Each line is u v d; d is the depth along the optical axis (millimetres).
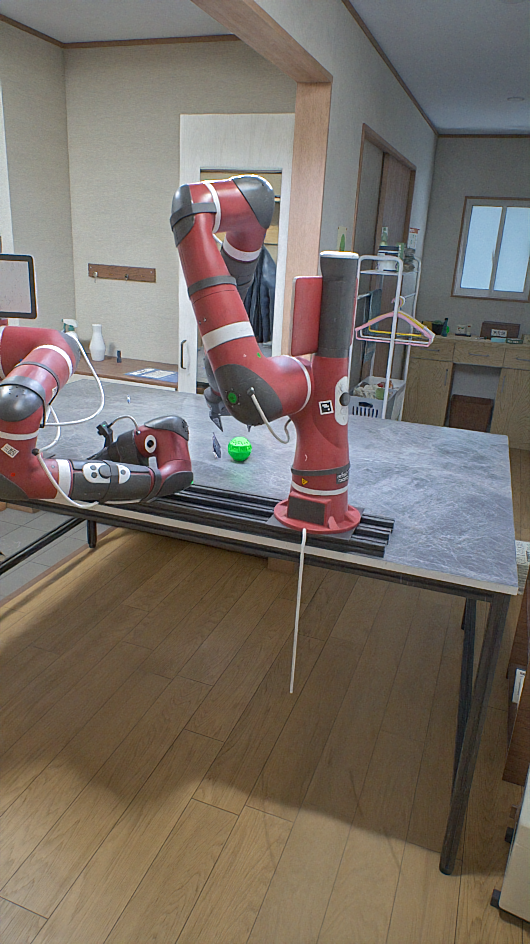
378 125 3231
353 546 1463
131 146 3253
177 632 2604
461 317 5504
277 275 2720
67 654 2431
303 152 2506
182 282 2882
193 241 1285
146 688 2273
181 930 1489
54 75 3196
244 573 3092
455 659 2533
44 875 1597
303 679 2367
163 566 3114
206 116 2625
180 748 2016
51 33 3064
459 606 2912
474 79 3450
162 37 3027
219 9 1701
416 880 1639
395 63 3235
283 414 1383
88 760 1951
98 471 1422
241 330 1298
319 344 1390
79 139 3341
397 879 1638
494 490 1893
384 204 3794
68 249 3514
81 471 1406
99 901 1543
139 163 3265
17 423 1258
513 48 2892
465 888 1625
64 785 1858
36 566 3047
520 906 1518
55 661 2387
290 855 1686
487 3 2387
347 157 2800
